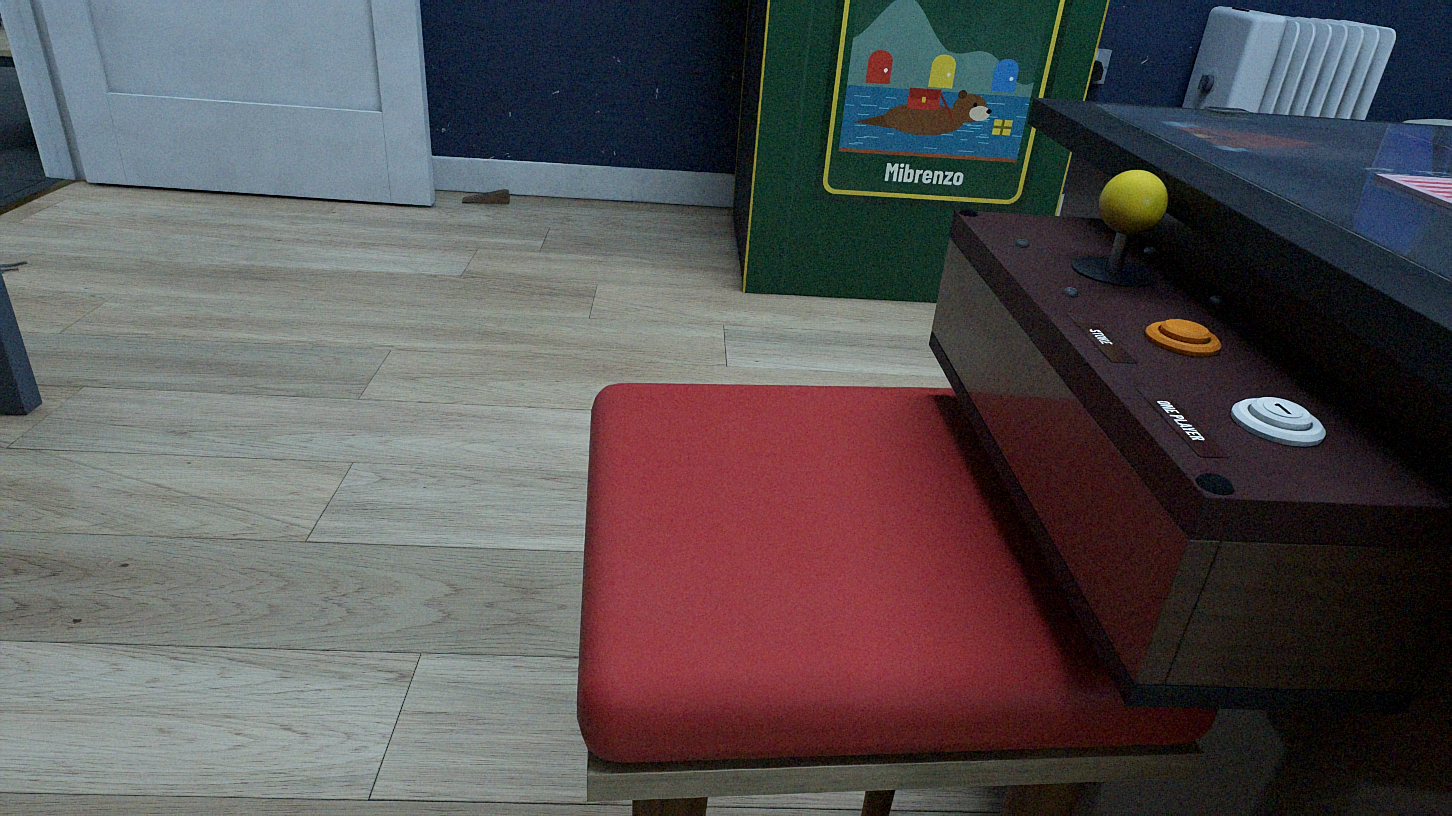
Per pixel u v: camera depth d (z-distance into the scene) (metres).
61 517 1.188
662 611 0.440
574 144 2.546
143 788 0.848
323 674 0.985
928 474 0.567
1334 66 2.229
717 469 0.555
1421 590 0.339
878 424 0.619
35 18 2.249
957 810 0.889
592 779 0.416
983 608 0.459
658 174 2.579
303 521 1.215
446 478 1.327
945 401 0.656
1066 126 0.646
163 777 0.860
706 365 1.716
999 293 0.523
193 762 0.877
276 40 2.249
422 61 2.278
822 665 0.416
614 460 0.558
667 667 0.408
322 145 2.354
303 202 2.404
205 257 2.016
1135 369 0.406
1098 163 0.594
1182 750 0.452
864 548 0.496
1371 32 2.221
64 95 2.341
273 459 1.341
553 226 2.372
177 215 2.246
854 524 0.515
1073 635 0.446
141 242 2.069
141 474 1.284
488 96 2.479
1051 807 0.503
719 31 2.420
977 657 0.428
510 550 1.192
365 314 1.809
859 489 0.547
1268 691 0.361
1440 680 0.353
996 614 0.455
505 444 1.421
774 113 1.870
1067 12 1.796
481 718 0.947
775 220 1.975
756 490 0.538
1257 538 0.325
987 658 0.427
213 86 2.300
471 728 0.935
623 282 2.057
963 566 0.488
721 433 0.594
